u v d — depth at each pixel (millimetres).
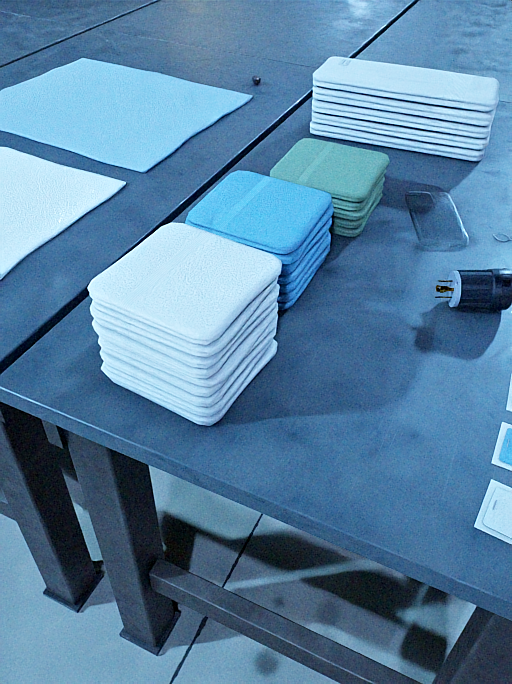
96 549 1383
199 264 678
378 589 1328
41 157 1167
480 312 849
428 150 1206
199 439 675
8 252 923
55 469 1044
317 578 1344
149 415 699
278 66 1570
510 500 621
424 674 1203
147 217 1015
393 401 723
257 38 1739
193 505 1473
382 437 683
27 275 890
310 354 780
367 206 974
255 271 673
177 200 1058
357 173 978
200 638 1244
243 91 1438
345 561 1375
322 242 891
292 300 842
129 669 1198
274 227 797
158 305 625
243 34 1764
